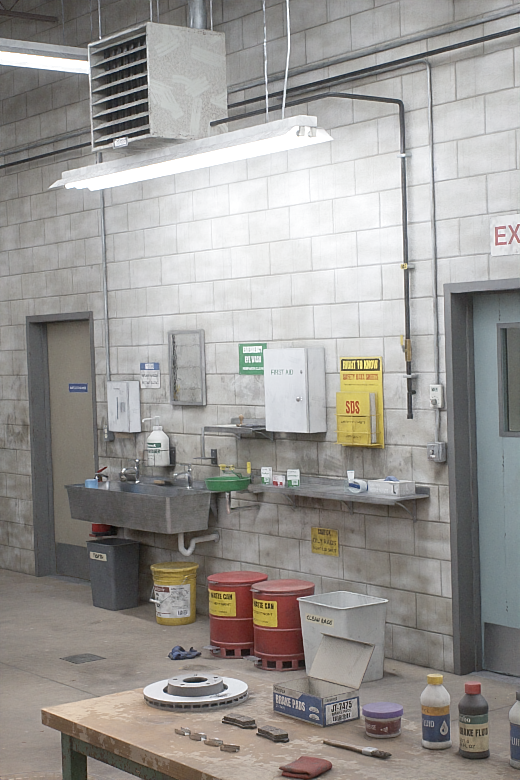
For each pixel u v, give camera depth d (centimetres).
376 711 329.7
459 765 306.8
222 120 799.0
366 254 789.3
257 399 876.9
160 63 788.0
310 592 774.9
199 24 814.2
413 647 774.3
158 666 789.7
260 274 868.1
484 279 718.3
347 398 797.0
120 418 987.9
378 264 782.2
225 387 903.6
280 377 832.6
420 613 768.3
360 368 796.8
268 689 379.8
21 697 729.0
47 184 1076.6
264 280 865.3
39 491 1118.2
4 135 1128.8
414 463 766.4
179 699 362.1
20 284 1119.6
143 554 992.6
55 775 464.3
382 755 312.8
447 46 716.7
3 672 787.6
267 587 772.1
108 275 1012.0
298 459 847.3
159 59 787.5
